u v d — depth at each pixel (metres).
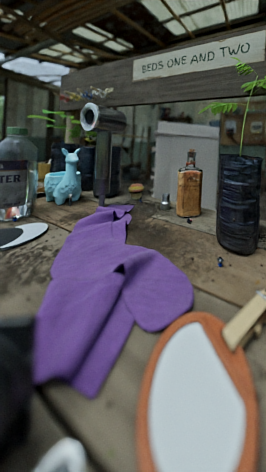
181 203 0.379
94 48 3.867
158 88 0.529
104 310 0.150
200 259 0.244
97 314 0.144
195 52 0.475
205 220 0.375
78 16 2.037
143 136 4.126
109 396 0.108
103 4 1.843
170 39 3.717
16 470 0.083
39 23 2.192
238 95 0.422
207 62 0.459
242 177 0.253
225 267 0.230
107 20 2.896
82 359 0.123
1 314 0.154
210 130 1.096
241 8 2.771
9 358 0.084
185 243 0.282
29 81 4.409
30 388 0.089
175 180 1.025
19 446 0.088
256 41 0.406
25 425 0.088
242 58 0.419
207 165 1.094
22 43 3.587
